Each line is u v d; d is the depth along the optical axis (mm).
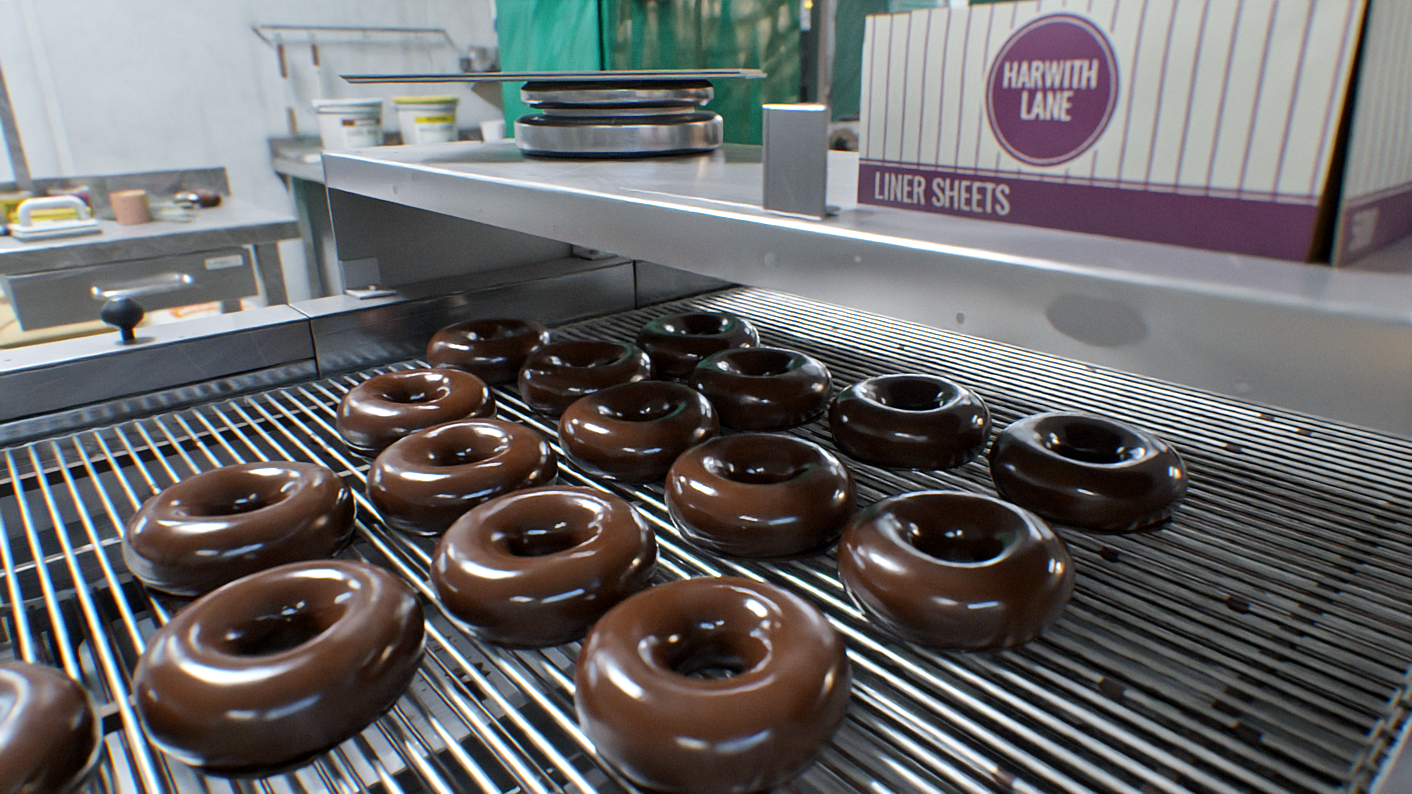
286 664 275
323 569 330
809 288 308
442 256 734
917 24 310
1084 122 269
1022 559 327
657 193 384
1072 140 273
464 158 571
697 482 395
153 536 358
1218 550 742
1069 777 395
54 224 1522
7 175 2565
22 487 489
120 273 1527
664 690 261
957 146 307
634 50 2275
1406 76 233
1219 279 217
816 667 271
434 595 340
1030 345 248
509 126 2645
